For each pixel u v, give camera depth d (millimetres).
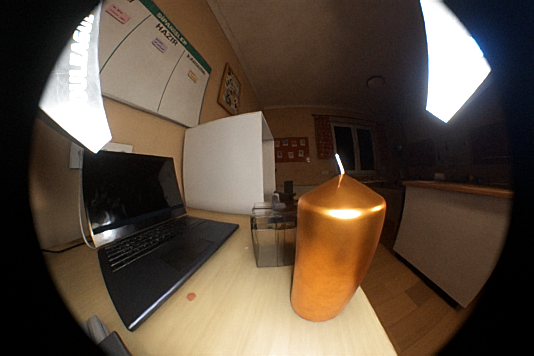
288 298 86
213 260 154
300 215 73
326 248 51
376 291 359
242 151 409
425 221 342
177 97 376
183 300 57
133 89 137
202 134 434
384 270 516
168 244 147
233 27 498
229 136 415
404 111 1389
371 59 655
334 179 75
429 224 291
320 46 757
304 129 2417
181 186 488
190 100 474
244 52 910
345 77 1225
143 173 198
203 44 386
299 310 60
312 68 1202
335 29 445
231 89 946
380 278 459
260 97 2084
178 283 74
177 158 460
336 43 639
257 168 403
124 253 61
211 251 165
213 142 426
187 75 385
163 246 135
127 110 150
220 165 423
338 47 692
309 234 62
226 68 753
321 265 52
